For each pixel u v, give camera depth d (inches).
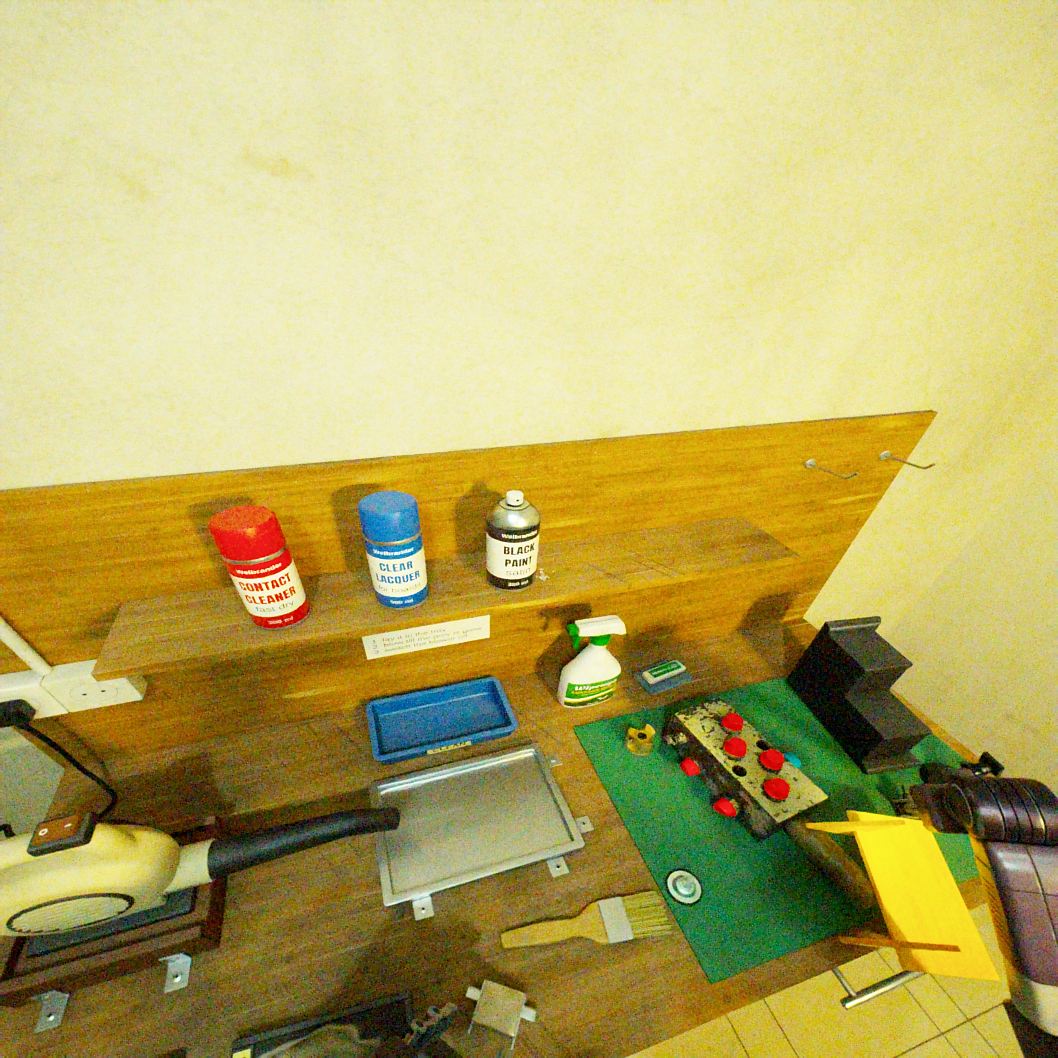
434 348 23.31
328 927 27.24
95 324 19.19
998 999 47.63
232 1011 24.27
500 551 26.38
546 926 27.10
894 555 48.29
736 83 19.76
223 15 15.08
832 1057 44.00
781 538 39.94
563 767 35.60
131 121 15.98
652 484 32.02
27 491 21.87
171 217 17.76
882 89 21.33
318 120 17.16
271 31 15.55
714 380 28.89
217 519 21.70
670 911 28.29
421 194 19.32
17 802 36.56
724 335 27.11
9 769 34.05
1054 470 43.40
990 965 25.38
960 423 37.72
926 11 19.92
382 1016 23.78
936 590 54.53
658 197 21.70
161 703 32.85
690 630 45.57
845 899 28.90
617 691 41.52
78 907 22.72
